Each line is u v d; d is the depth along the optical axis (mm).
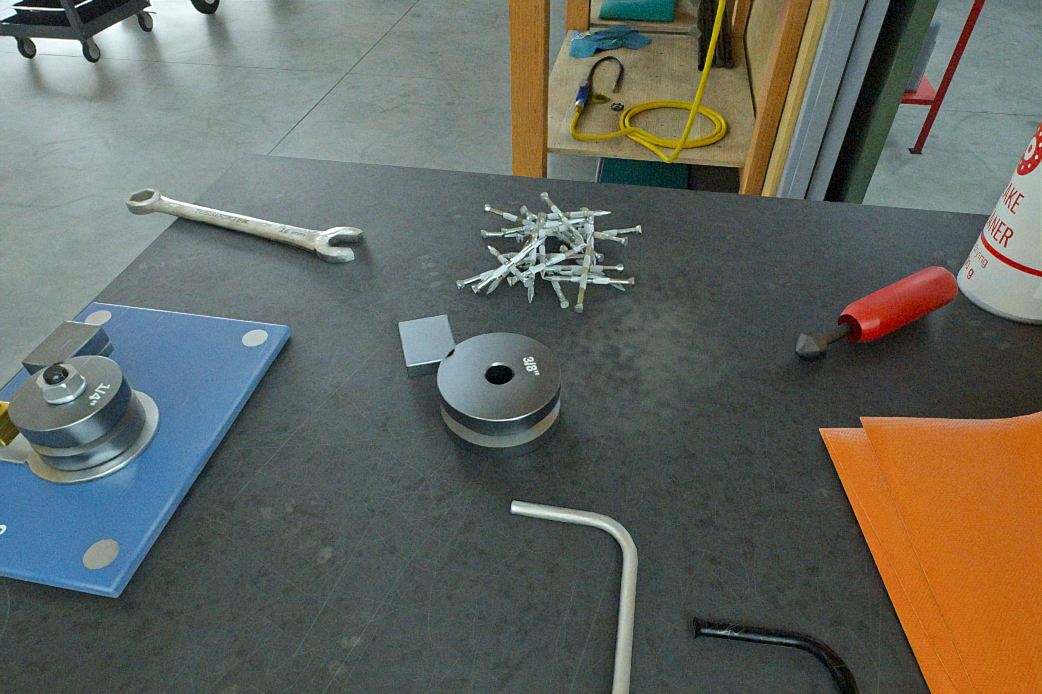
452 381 342
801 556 301
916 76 2372
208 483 335
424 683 263
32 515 313
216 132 2721
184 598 291
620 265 453
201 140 2669
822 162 1576
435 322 376
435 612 284
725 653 270
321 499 327
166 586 295
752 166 1806
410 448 349
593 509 321
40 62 3325
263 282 455
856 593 288
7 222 2242
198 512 322
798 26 1560
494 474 336
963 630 270
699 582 293
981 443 338
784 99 1675
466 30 3585
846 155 1802
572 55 2508
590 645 273
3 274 2027
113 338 403
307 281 456
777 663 267
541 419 334
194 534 314
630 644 268
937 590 283
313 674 267
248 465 343
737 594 288
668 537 309
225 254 480
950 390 374
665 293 441
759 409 366
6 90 3070
